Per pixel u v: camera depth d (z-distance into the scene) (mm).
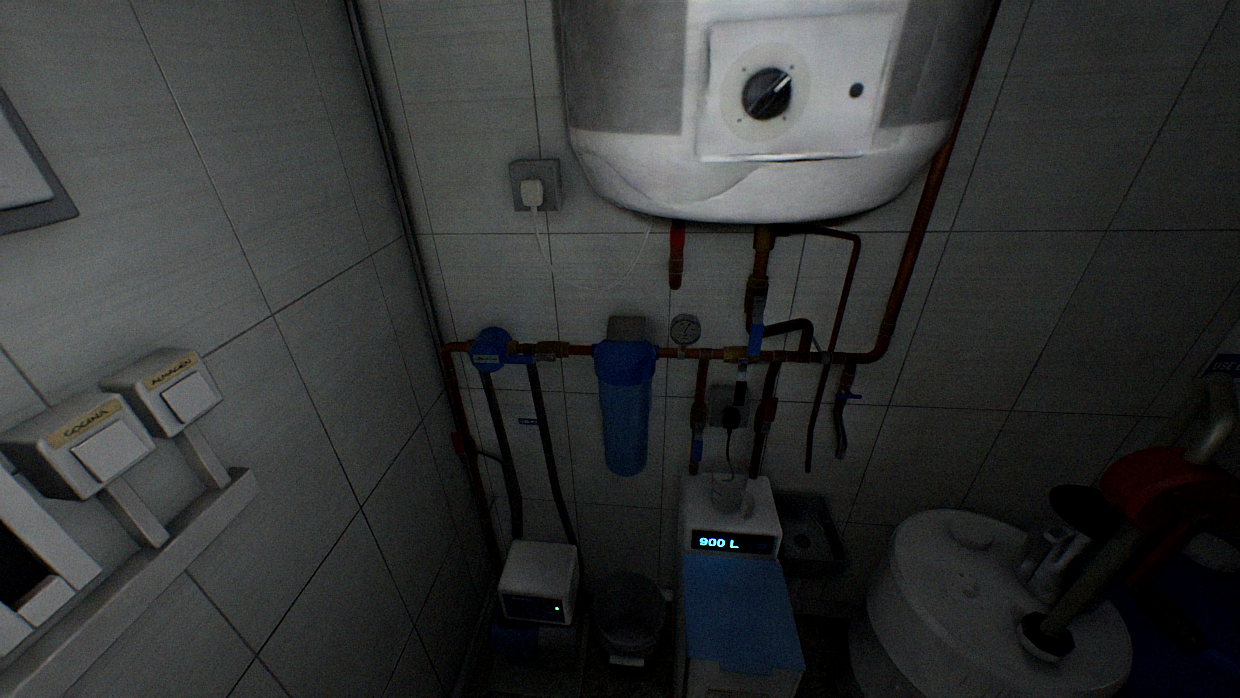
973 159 760
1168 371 901
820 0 333
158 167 486
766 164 394
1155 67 671
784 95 340
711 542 1007
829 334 953
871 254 859
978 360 941
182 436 500
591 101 458
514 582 1114
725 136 374
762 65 346
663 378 1063
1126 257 806
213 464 531
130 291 463
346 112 771
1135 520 609
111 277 447
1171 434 693
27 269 387
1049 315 875
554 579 1116
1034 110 716
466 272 987
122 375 444
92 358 433
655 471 1219
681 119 397
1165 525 606
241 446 592
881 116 377
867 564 1300
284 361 657
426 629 1095
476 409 1187
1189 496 578
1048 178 760
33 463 374
